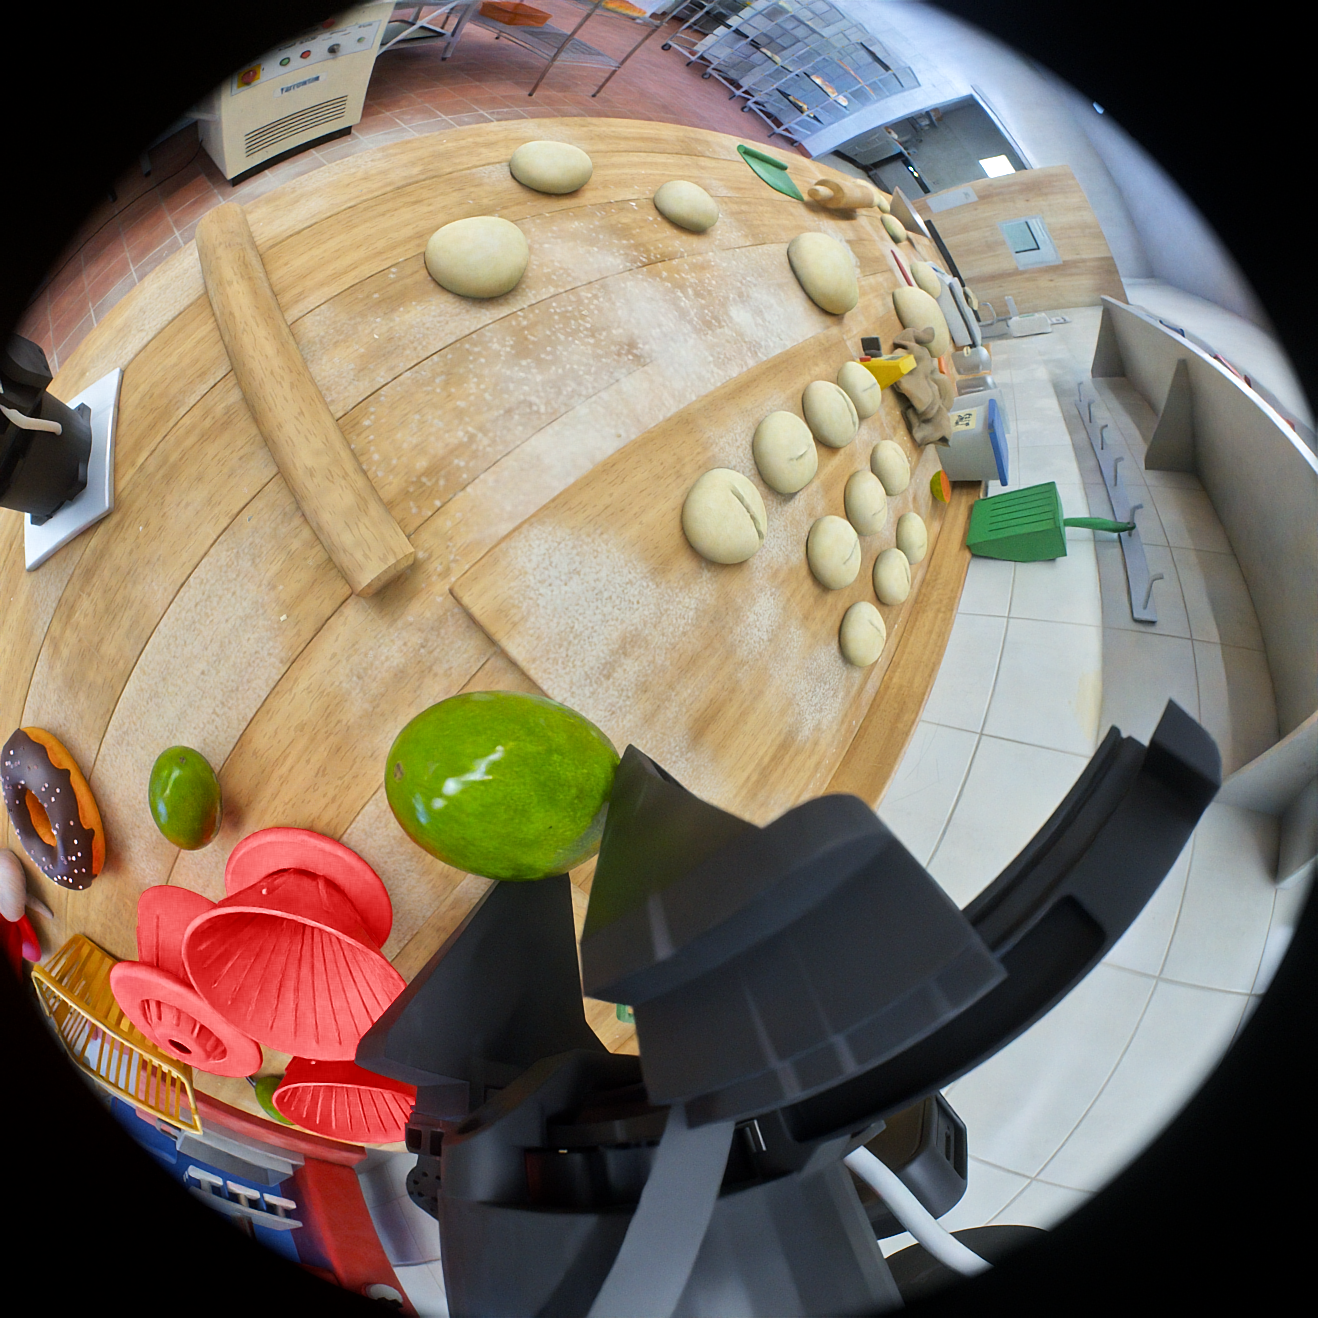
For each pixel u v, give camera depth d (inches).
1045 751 11.32
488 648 8.44
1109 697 9.94
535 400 8.17
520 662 7.88
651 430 8.88
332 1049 3.65
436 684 7.88
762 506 9.60
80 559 2.39
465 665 8.20
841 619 14.17
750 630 11.36
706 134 9.12
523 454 8.28
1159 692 7.74
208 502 4.54
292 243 3.66
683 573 9.82
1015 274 39.15
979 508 21.23
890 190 106.70
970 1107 3.94
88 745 2.69
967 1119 3.61
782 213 12.40
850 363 12.63
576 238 7.72
